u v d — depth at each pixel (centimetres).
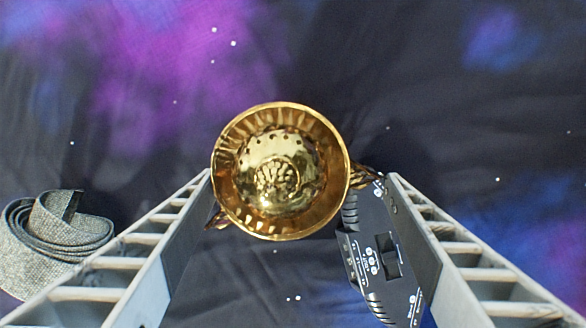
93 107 27.8
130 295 7.7
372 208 26.0
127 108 27.7
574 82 26.3
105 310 8.0
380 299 26.9
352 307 29.3
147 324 8.6
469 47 26.3
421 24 26.2
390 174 14.5
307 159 12.4
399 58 26.5
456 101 26.8
